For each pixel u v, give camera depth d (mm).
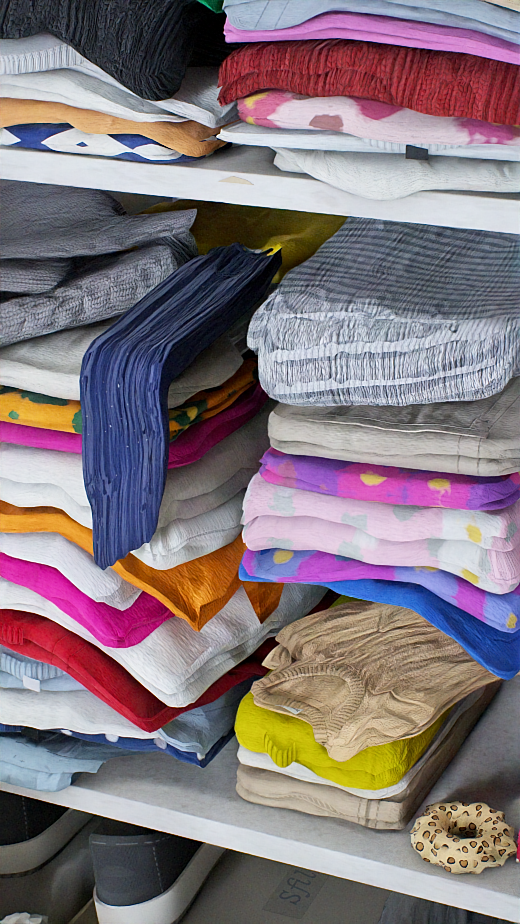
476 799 1176
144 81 998
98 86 1033
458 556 1055
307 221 1460
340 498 1084
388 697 1128
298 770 1152
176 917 1280
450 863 1090
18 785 1191
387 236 1159
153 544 1103
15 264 1146
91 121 1021
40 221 1226
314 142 962
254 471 1185
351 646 1205
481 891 1083
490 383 977
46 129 1039
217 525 1140
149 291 1214
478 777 1202
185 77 1045
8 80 1047
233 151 1046
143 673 1140
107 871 1257
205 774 1203
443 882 1092
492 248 1155
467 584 1066
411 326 1007
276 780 1162
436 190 953
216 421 1150
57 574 1146
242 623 1212
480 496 1035
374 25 932
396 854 1116
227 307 1142
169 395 1093
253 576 1118
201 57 1046
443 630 1061
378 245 1142
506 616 1064
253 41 979
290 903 1315
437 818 1118
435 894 1098
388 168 957
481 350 980
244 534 1118
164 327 1091
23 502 1135
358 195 955
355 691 1147
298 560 1105
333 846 1124
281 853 1136
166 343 1048
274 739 1143
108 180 1027
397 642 1207
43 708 1181
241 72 973
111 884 1257
